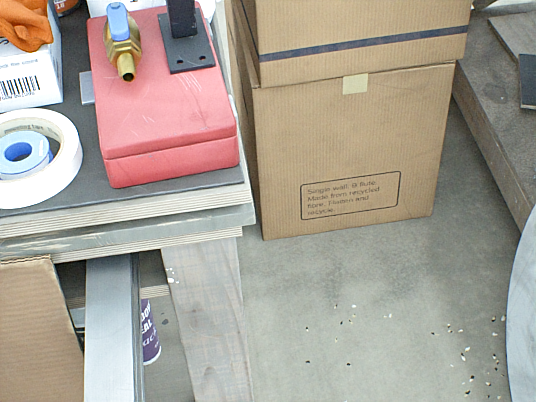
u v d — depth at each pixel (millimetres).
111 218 651
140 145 622
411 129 1627
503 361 1566
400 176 1725
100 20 738
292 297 1699
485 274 1718
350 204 1766
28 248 664
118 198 645
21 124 694
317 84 1502
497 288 1690
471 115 1876
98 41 715
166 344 1100
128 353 641
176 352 1090
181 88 662
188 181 654
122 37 644
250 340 1628
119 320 664
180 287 762
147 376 1065
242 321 819
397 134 1631
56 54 744
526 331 1435
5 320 701
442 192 1892
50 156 680
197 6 746
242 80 1744
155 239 692
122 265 705
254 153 1691
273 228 1783
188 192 651
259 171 1646
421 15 1422
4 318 700
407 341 1610
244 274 1747
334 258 1768
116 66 669
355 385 1546
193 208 658
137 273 761
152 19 735
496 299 1671
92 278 696
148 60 691
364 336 1623
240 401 940
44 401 781
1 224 636
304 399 1530
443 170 1942
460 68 1906
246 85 1616
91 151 684
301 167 1659
